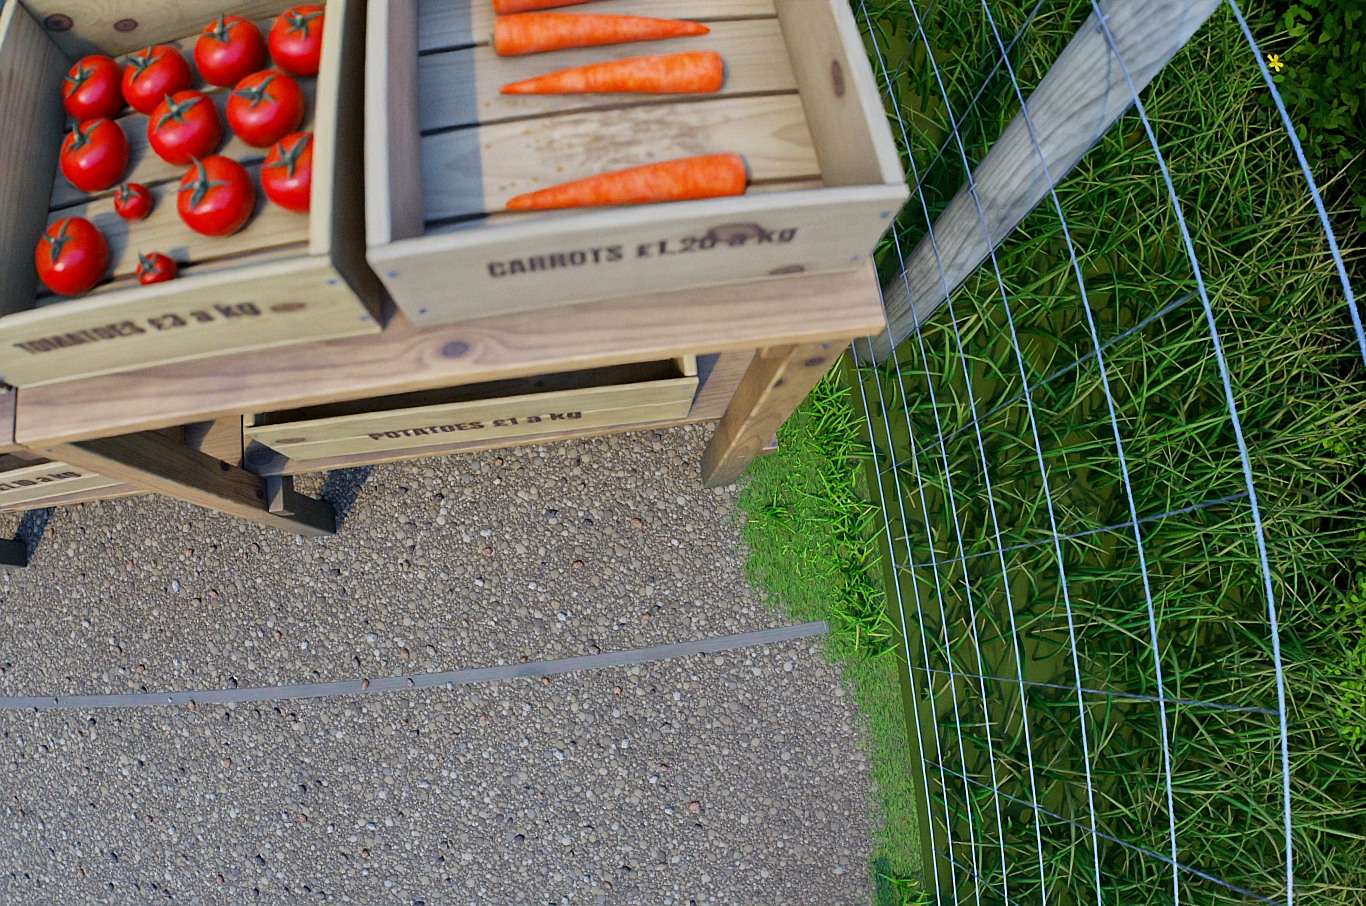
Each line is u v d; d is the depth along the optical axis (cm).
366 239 52.0
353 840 115.7
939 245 95.3
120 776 113.9
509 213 57.6
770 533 130.6
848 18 49.3
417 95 57.2
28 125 50.6
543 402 87.1
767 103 59.9
